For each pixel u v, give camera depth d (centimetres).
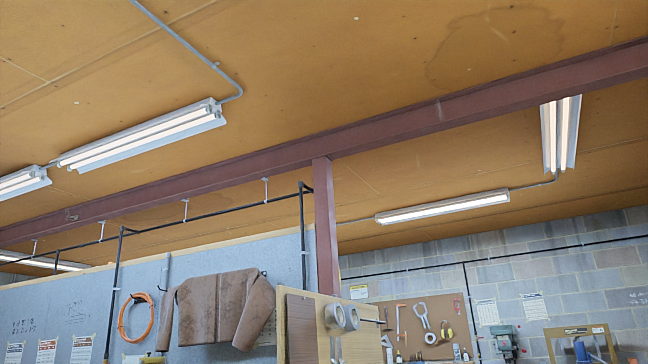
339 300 210.7
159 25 175.5
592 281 447.9
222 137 264.8
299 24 179.3
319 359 180.3
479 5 174.7
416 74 216.0
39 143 258.8
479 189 375.8
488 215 450.9
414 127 241.5
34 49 183.7
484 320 482.8
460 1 172.2
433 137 280.2
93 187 325.2
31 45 181.4
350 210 409.7
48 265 517.7
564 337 415.9
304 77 213.2
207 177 303.0
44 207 358.4
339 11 173.8
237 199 365.8
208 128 237.9
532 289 471.0
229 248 267.7
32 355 320.5
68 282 328.5
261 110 239.0
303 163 268.3
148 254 524.3
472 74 218.5
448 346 488.8
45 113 229.4
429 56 203.4
